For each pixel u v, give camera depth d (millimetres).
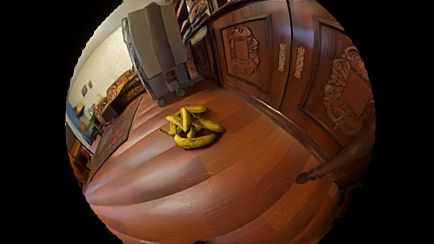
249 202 175
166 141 381
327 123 125
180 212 162
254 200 176
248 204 171
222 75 540
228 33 268
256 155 278
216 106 506
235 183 226
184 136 388
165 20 220
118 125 666
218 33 310
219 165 276
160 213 145
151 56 329
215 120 428
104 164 257
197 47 590
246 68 332
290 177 191
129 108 967
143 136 434
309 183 144
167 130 434
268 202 159
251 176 232
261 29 154
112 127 712
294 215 91
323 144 149
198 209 174
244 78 385
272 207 143
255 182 216
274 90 276
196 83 860
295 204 119
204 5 217
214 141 347
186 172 269
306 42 78
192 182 242
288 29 90
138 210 123
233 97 547
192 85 796
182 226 122
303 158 216
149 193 199
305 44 85
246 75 362
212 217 153
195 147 313
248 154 287
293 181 177
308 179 119
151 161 308
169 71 514
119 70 1062
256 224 115
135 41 184
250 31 185
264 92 326
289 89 217
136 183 220
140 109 767
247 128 365
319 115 148
